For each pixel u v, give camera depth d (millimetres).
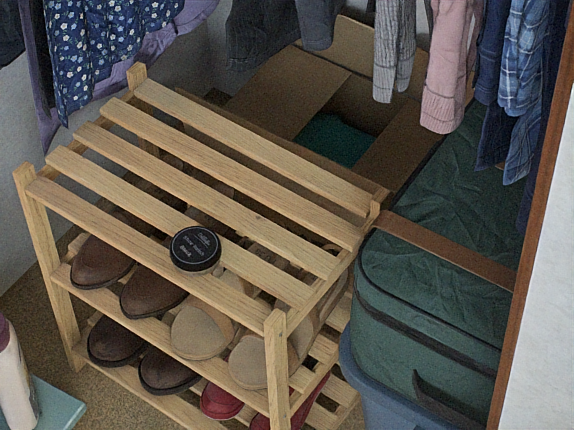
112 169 2289
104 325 1966
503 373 1034
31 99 1983
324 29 1419
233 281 1801
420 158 1968
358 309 1438
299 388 1700
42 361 2068
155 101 1786
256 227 1628
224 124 1751
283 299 1558
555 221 864
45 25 1623
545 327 955
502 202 1446
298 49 2141
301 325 1749
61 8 1596
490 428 1107
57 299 1890
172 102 1783
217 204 1656
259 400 1688
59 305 1903
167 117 2376
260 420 1857
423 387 1455
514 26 1076
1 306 2144
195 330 1749
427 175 1478
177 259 1564
